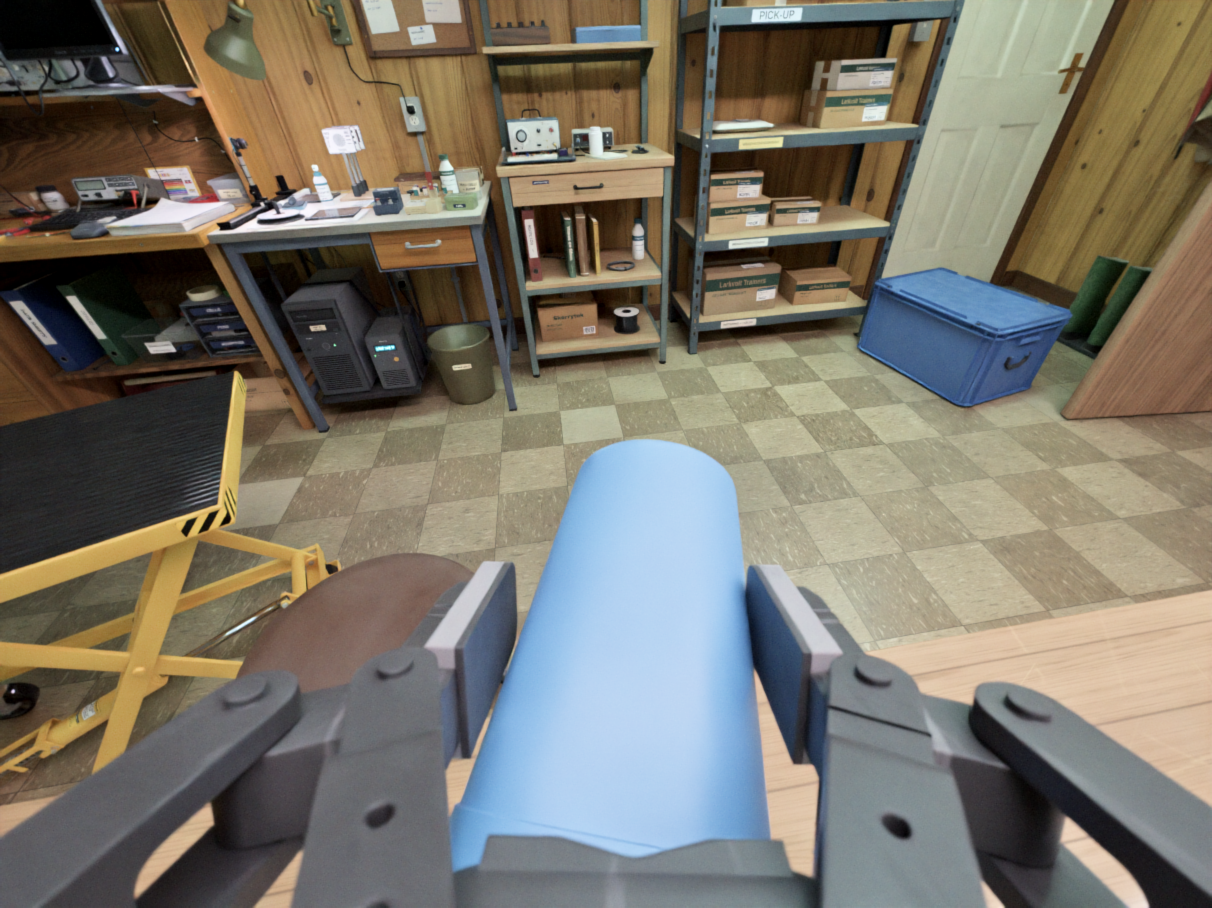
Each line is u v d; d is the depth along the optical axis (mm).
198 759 57
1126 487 1511
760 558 1343
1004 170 2453
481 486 1619
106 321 1698
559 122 2031
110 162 1737
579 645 98
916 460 1647
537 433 1847
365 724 63
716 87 2043
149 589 1070
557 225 2275
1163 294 1495
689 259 2344
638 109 2047
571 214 2256
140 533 630
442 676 79
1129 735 310
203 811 295
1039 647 358
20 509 669
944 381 1925
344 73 1832
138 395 909
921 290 2016
